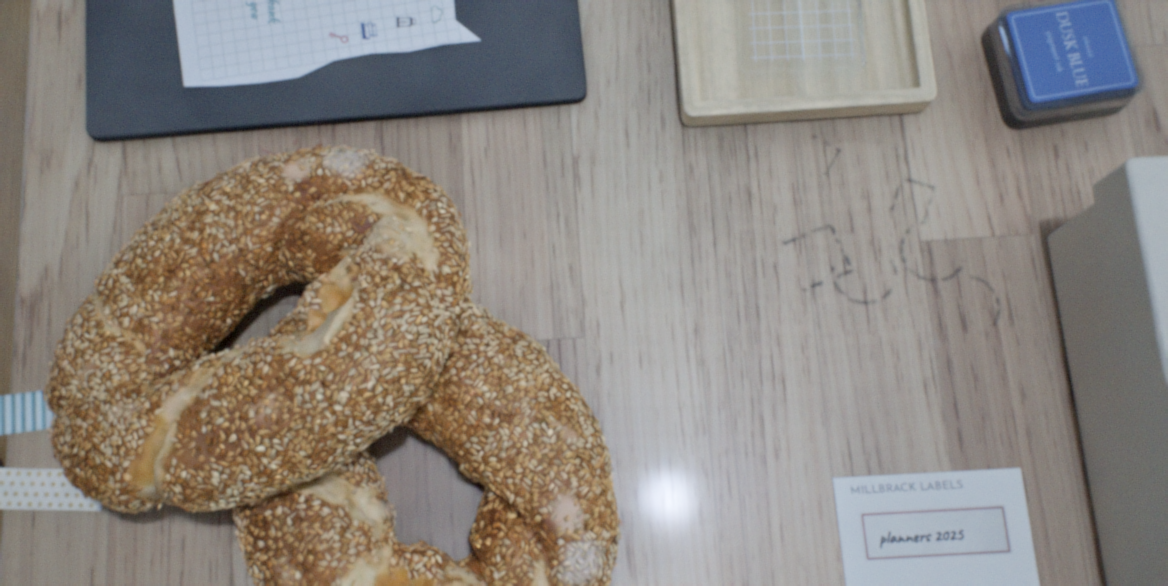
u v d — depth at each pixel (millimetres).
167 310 393
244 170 411
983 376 432
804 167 451
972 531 417
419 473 422
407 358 355
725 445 425
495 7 460
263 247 399
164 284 395
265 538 381
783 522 418
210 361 376
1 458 1296
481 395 393
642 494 420
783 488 421
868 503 420
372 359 350
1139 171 371
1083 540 417
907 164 452
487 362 396
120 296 396
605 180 449
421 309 361
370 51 455
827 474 422
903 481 422
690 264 441
